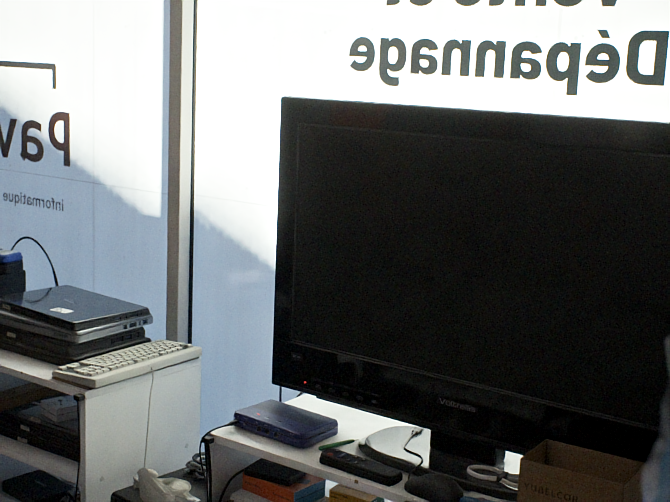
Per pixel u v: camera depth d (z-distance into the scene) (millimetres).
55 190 3066
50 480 2816
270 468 2193
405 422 2084
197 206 2803
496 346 1940
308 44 2519
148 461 2592
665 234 1726
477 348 1964
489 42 2235
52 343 2584
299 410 2223
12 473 2861
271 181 2640
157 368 2548
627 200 1757
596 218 1794
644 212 1743
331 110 2090
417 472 1978
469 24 2258
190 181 2792
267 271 2685
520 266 1890
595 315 1817
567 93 2145
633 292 1771
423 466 1988
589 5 2095
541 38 2164
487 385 1961
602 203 1784
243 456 2252
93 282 3016
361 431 2209
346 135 2082
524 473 1744
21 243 3191
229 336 2792
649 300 1756
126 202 2893
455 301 1980
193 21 2716
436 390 2024
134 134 2841
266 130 2630
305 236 2175
